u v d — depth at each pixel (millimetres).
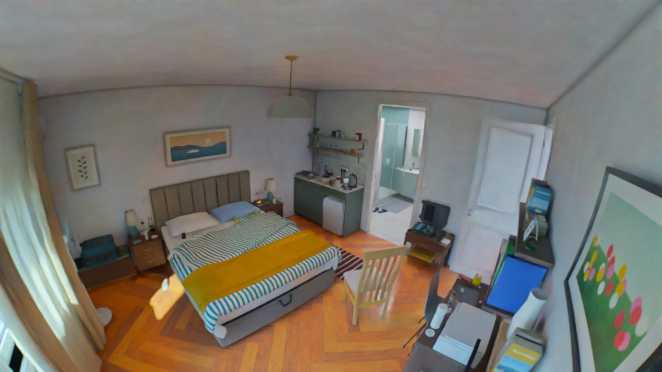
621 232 321
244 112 3853
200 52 1372
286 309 2559
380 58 1578
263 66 2085
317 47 1400
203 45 1216
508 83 1527
